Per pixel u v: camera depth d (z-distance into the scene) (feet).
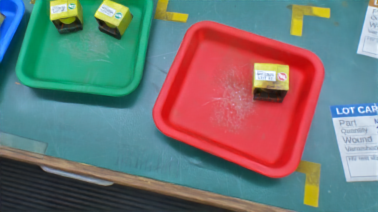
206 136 1.416
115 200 3.713
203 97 1.480
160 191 1.386
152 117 1.488
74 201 3.767
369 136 1.339
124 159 1.439
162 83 1.538
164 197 3.657
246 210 1.310
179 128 1.428
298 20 1.557
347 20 1.529
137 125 1.484
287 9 1.587
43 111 1.566
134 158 1.435
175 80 1.467
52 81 1.534
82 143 1.488
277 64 1.373
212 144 1.341
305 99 1.369
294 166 1.269
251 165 1.290
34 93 1.605
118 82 1.558
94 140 1.486
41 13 1.691
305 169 1.330
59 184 3.852
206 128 1.430
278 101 1.407
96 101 1.549
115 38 1.642
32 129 1.542
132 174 1.419
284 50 1.440
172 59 1.574
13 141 1.534
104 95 1.555
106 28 1.614
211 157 1.395
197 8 1.652
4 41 1.638
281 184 1.325
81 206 3.736
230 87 1.480
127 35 1.639
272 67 1.370
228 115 1.438
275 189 1.321
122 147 1.459
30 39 1.627
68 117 1.540
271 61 1.494
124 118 1.503
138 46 1.543
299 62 1.445
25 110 1.580
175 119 1.462
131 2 1.679
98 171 1.436
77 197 3.777
